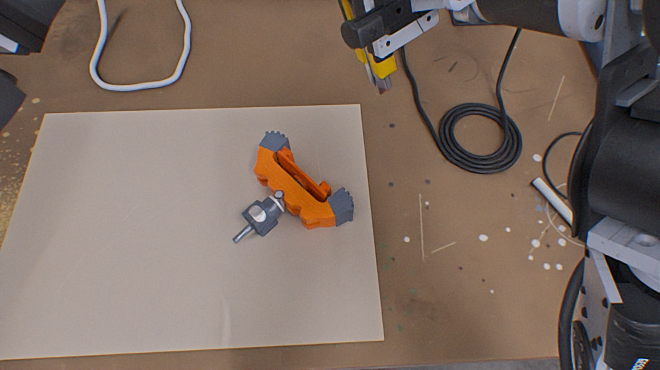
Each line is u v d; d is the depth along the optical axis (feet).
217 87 1.883
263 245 1.534
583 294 0.813
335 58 1.976
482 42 2.040
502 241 1.564
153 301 1.434
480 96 1.884
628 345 0.638
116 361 1.352
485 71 1.954
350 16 1.091
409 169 1.702
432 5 0.634
